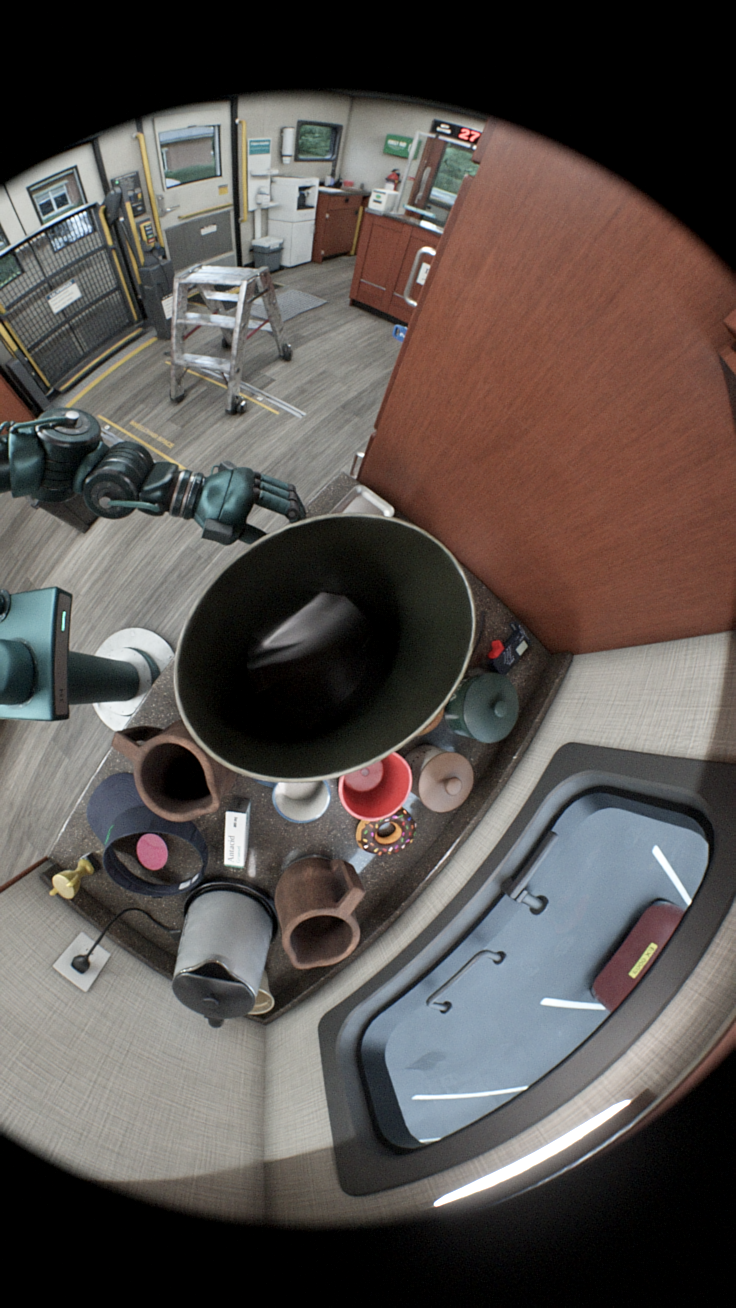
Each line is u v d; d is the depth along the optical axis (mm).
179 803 397
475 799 538
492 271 136
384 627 450
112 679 1031
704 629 250
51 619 620
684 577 240
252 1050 347
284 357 1602
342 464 1574
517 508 397
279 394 1589
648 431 166
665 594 283
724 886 90
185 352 1576
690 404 106
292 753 320
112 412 1495
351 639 478
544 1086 77
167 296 1194
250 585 325
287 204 1017
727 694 190
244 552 264
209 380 1564
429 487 491
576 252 69
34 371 1148
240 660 429
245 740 312
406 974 358
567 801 393
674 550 232
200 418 1534
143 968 413
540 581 479
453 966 353
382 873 539
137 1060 209
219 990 290
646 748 286
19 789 1273
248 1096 228
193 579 1459
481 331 208
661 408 135
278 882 471
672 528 217
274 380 1598
